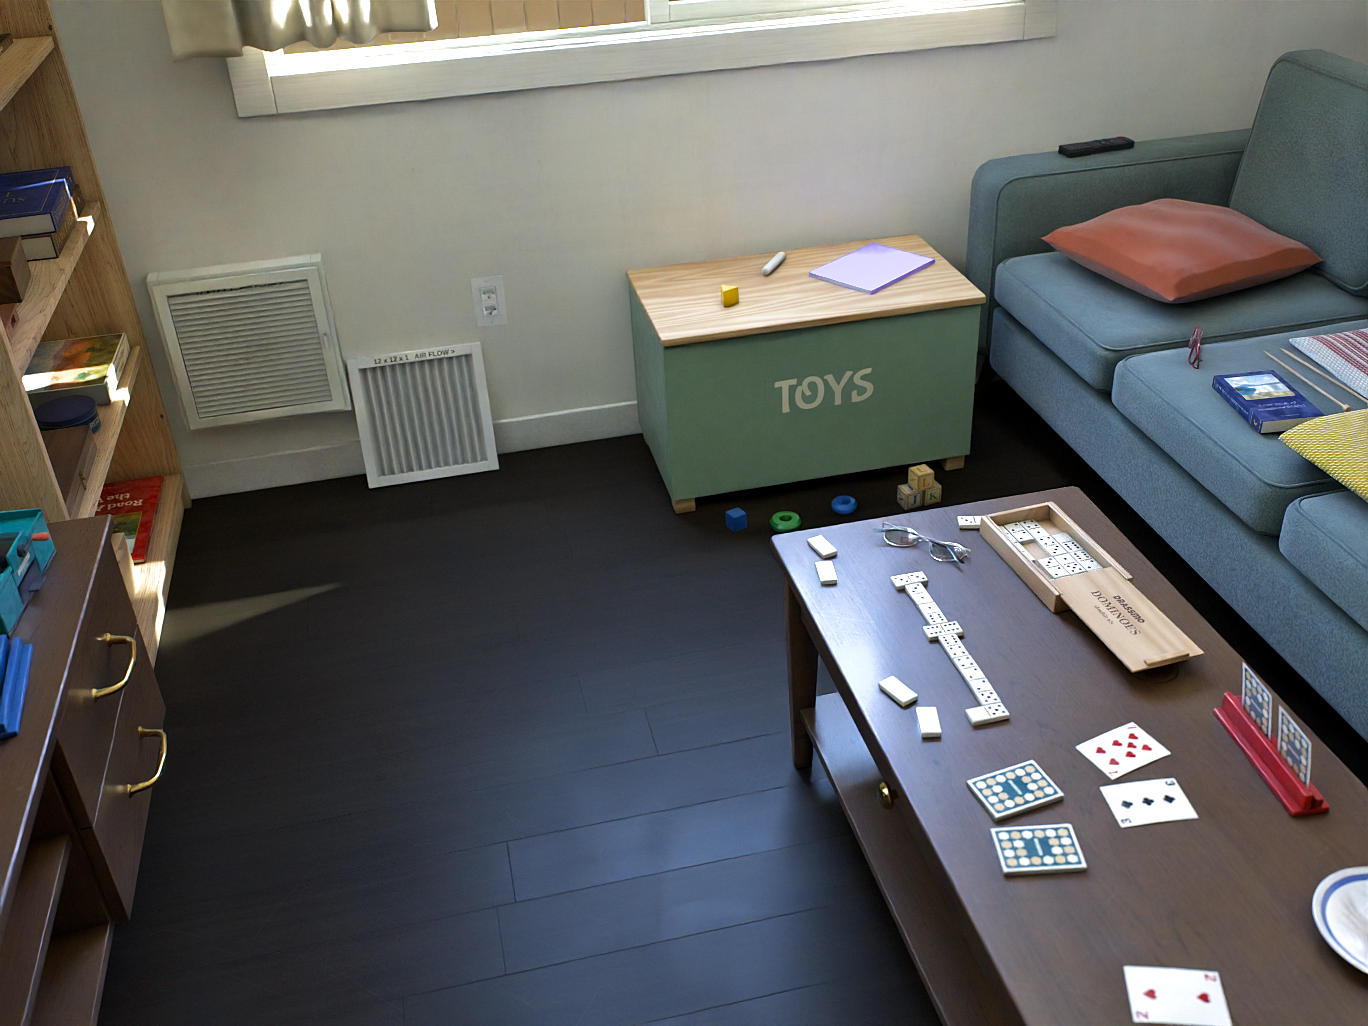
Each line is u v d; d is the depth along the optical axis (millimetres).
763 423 2784
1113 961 1297
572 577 2668
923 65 2889
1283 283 2684
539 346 3017
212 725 2323
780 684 2353
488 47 2693
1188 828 1441
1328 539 1939
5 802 1453
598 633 2505
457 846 2052
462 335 2961
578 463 3066
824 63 2837
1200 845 1420
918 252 2959
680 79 2784
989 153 3031
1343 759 2133
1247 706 1553
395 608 2602
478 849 2045
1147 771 1519
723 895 1946
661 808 2103
